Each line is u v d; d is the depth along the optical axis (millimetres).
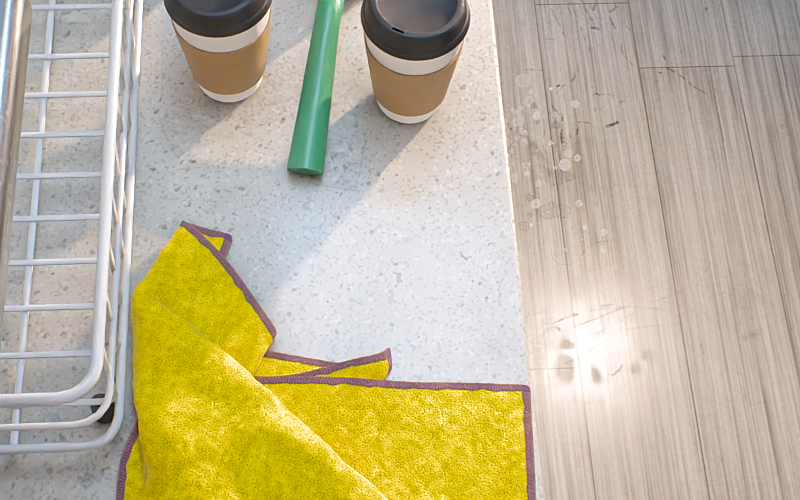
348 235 785
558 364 1726
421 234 787
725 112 1917
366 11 737
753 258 1807
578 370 1723
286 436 702
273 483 699
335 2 814
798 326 1762
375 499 695
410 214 793
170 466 692
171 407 704
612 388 1713
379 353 736
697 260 1803
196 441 697
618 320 1758
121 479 710
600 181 1857
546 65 1946
